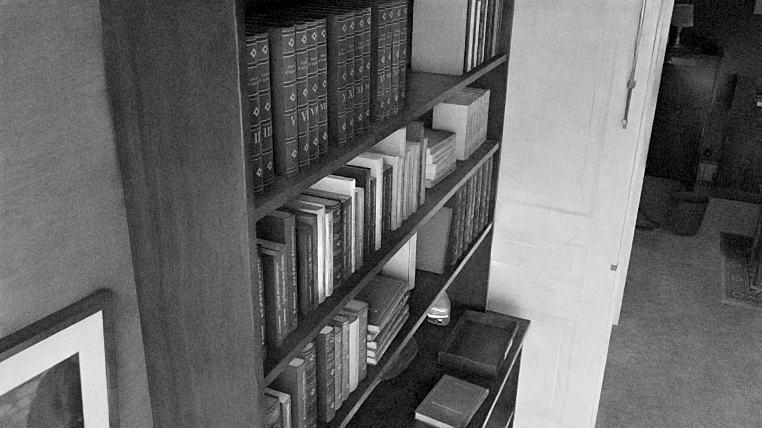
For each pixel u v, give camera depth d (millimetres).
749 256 5064
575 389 2920
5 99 882
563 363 2920
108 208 1079
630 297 4488
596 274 2708
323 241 1303
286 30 1048
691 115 6028
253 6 1288
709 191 6308
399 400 2124
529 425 3086
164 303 1116
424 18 1887
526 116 2629
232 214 992
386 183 1553
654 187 6375
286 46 1056
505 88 2282
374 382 1609
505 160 2725
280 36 1047
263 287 1130
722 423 3369
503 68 2261
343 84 1251
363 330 1557
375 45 1384
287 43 1056
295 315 1249
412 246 1946
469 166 2105
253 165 1032
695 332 4118
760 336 4092
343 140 1291
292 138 1117
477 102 2171
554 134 2604
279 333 1198
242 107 926
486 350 2367
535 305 2873
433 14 1873
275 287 1159
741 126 5894
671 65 5959
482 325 2512
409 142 1729
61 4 934
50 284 1000
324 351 1401
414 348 2271
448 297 2647
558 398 2988
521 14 2511
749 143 5913
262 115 1034
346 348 1489
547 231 2740
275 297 1165
